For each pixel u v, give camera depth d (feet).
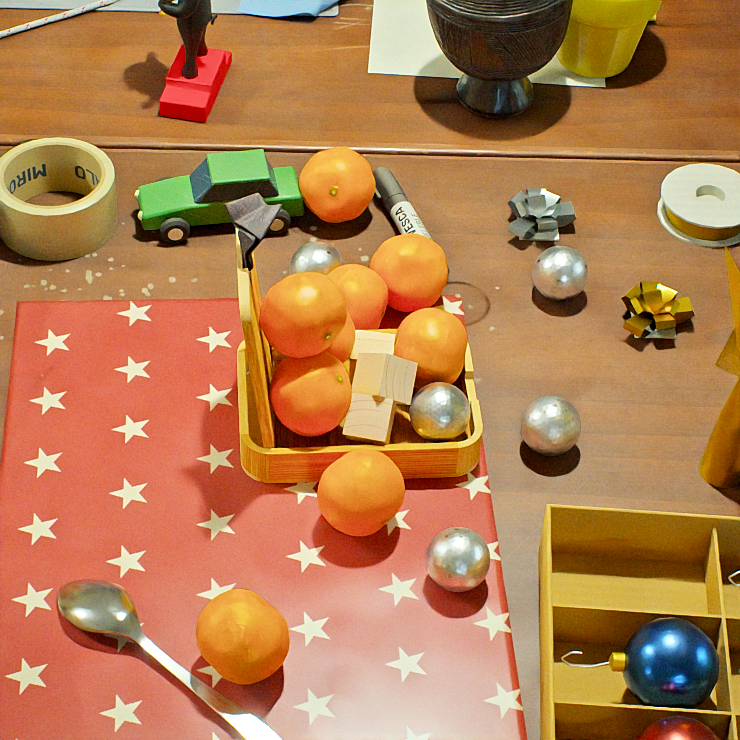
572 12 5.111
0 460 4.180
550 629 3.702
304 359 4.076
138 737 3.674
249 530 4.063
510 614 3.930
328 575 3.981
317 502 4.129
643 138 5.121
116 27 5.394
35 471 4.160
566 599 3.952
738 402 4.052
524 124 5.144
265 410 4.017
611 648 3.865
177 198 4.705
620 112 5.201
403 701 3.760
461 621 3.910
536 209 4.795
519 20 4.800
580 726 3.671
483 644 3.870
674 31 5.496
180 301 4.575
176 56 5.162
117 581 3.948
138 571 3.970
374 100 5.194
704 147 5.103
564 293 4.554
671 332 4.560
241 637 3.646
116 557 3.995
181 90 5.096
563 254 4.546
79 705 3.722
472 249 4.760
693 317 4.612
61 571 3.960
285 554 4.019
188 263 4.678
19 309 4.532
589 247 4.785
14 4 5.444
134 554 4.003
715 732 3.660
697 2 5.610
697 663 3.629
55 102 5.128
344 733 3.700
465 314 4.586
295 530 4.068
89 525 4.055
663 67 5.363
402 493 3.998
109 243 4.720
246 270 3.889
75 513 4.078
